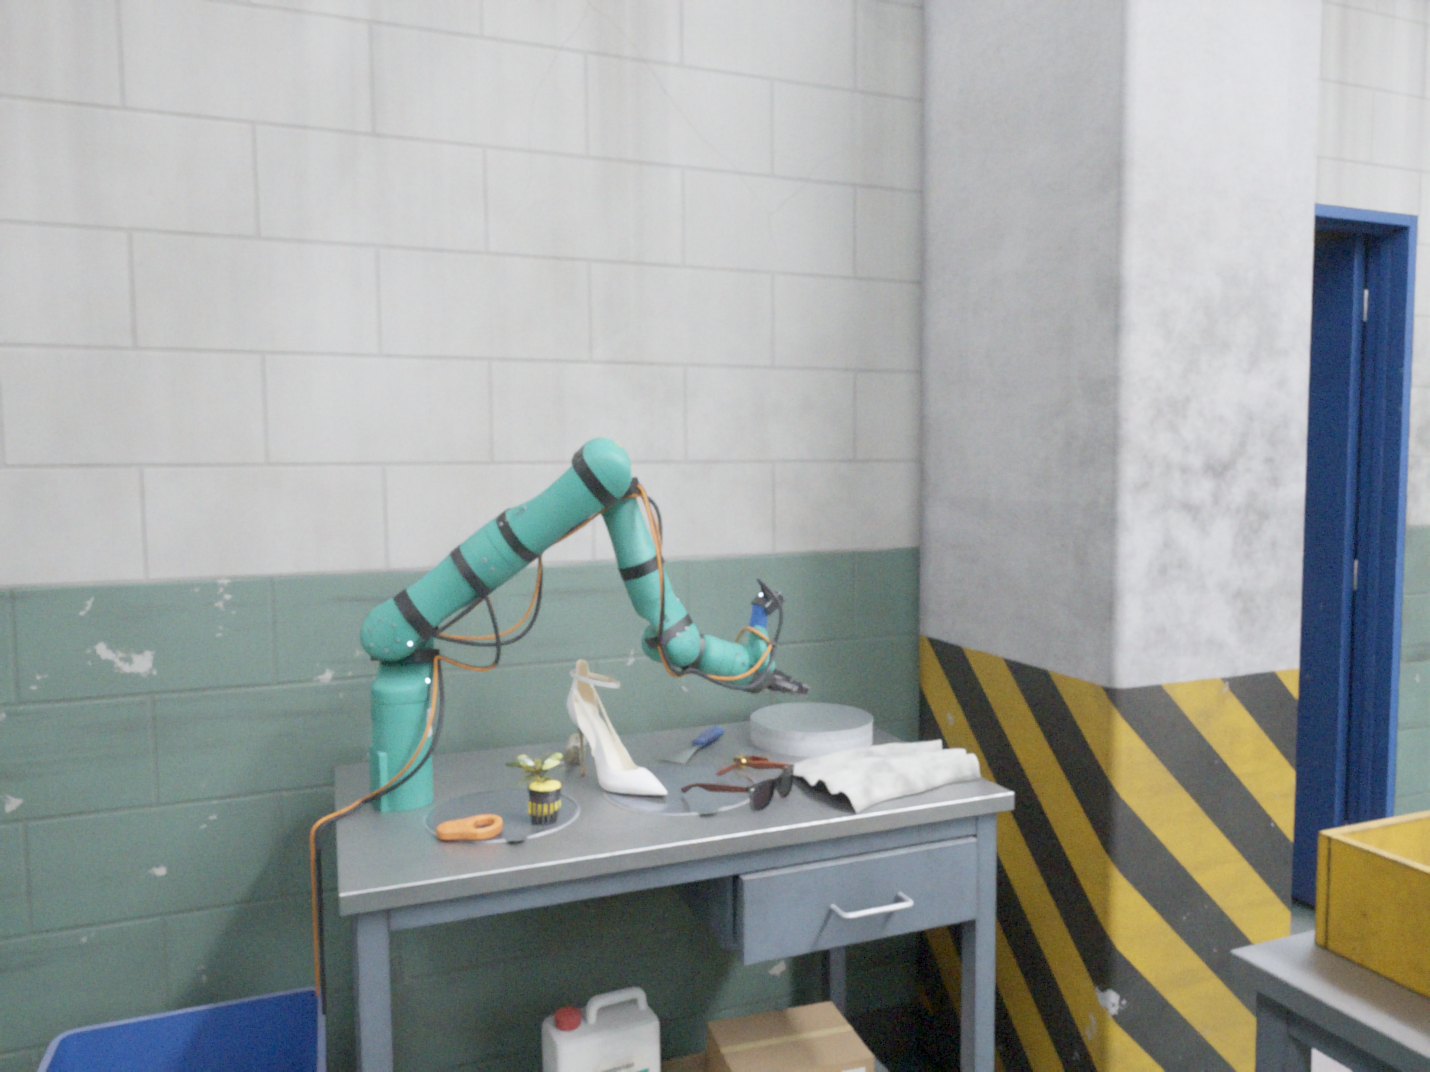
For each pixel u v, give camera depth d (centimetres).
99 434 171.7
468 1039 201.4
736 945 157.4
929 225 224.1
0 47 163.3
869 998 234.9
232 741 182.3
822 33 215.2
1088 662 181.8
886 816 158.2
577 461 152.2
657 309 205.9
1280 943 114.1
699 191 207.5
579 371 200.9
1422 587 295.0
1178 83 172.4
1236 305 180.3
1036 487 193.5
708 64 206.5
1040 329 190.9
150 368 173.9
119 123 169.9
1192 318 176.8
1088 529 180.7
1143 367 173.6
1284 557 188.5
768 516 217.8
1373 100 275.3
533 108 194.4
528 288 196.2
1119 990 180.6
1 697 169.0
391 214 186.4
